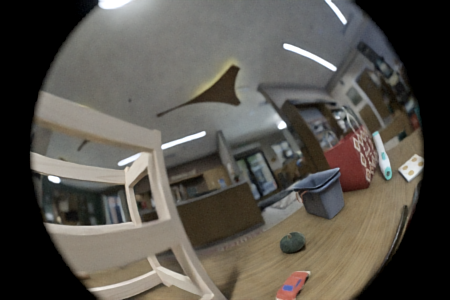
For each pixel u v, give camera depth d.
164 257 1.329
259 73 2.006
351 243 0.069
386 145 0.641
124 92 1.175
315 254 0.121
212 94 2.073
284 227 0.340
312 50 1.444
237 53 1.445
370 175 0.163
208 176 4.094
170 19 0.577
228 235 1.772
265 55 1.581
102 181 0.170
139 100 1.492
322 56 1.594
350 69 1.546
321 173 0.334
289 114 1.870
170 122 2.401
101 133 0.087
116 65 0.718
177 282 0.108
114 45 0.446
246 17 0.805
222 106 2.648
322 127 1.998
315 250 0.134
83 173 0.119
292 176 4.811
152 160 0.174
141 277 0.096
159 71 1.244
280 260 0.169
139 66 0.982
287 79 2.366
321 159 1.441
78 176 0.100
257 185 4.549
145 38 0.660
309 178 0.406
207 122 3.009
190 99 2.070
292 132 1.937
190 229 1.752
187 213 1.882
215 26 0.893
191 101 2.025
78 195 1.660
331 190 0.223
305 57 1.675
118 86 1.014
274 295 0.065
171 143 3.115
